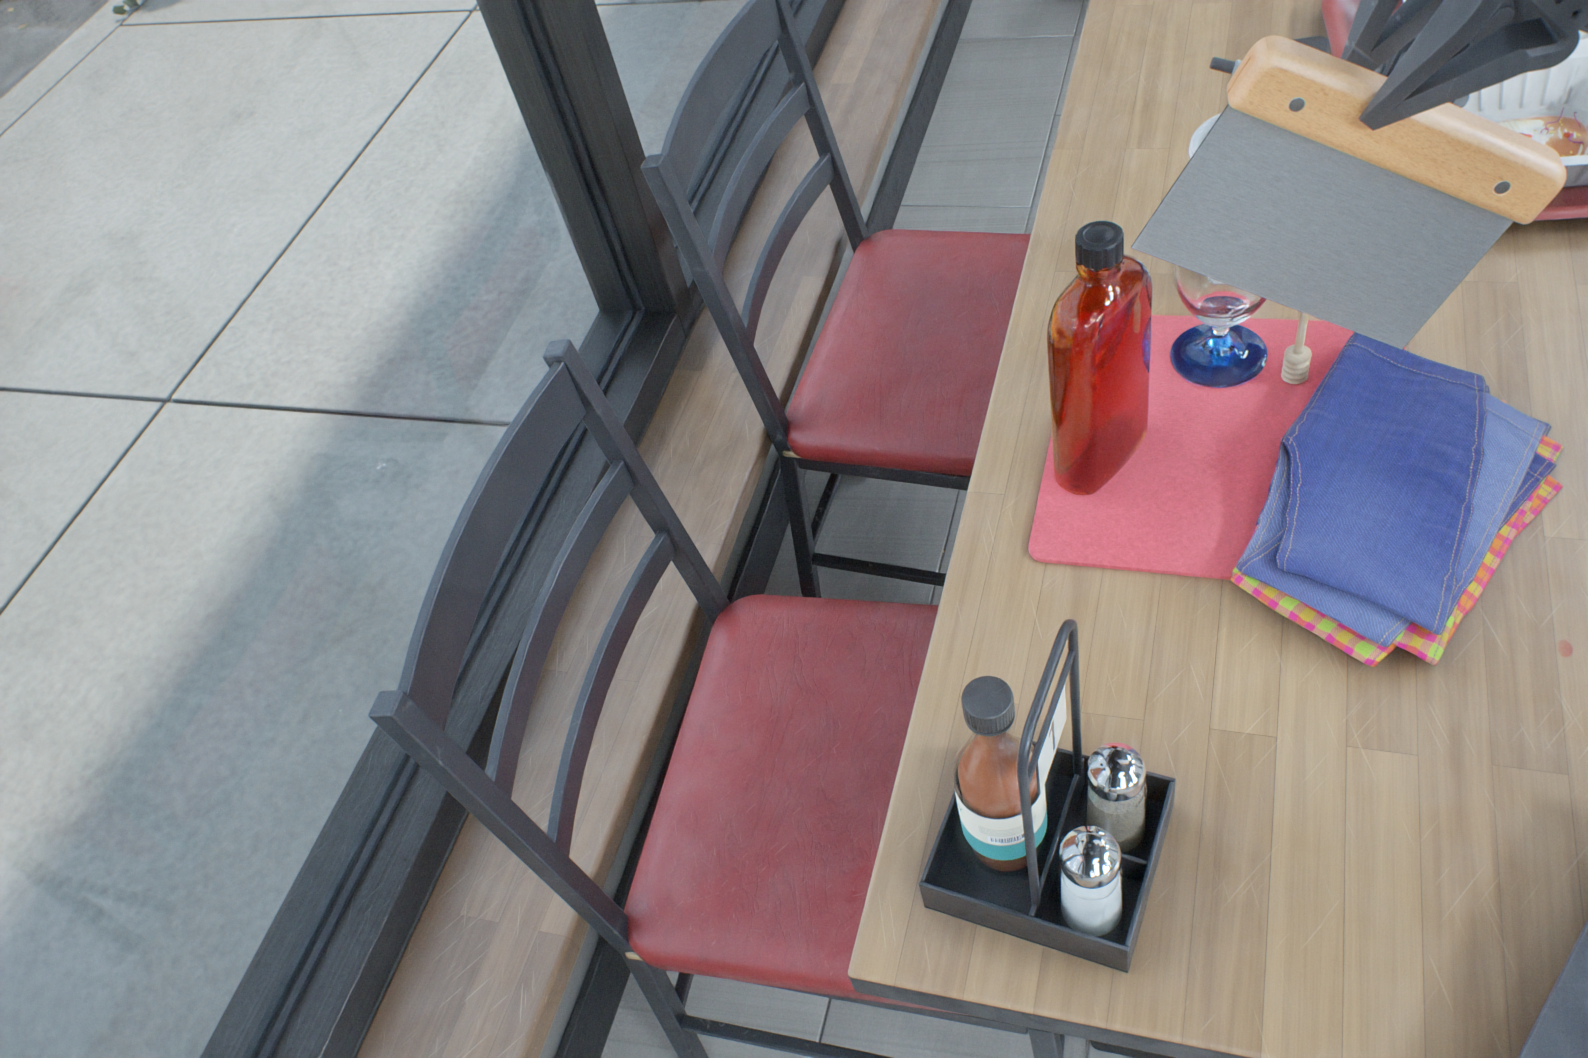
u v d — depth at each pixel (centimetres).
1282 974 72.1
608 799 121.8
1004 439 102.3
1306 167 56.7
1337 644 83.5
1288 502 89.6
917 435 144.4
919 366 150.2
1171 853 77.8
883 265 164.3
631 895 114.6
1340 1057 68.8
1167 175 120.1
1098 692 85.9
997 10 289.4
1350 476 89.8
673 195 125.7
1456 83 50.6
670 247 156.9
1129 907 75.9
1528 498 88.8
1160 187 119.1
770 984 110.1
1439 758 78.6
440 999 111.9
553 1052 142.9
